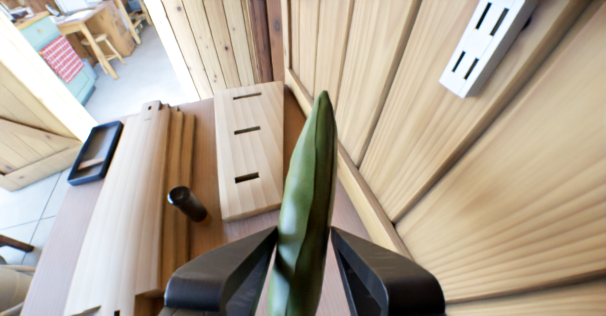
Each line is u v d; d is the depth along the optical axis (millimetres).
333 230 128
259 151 440
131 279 261
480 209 165
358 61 288
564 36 94
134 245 291
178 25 1193
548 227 118
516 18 101
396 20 202
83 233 341
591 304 98
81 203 381
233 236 349
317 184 124
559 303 115
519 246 138
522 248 136
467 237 183
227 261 75
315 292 111
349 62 311
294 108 590
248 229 358
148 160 401
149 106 525
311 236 115
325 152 130
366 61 270
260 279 101
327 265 320
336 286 301
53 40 1686
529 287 136
